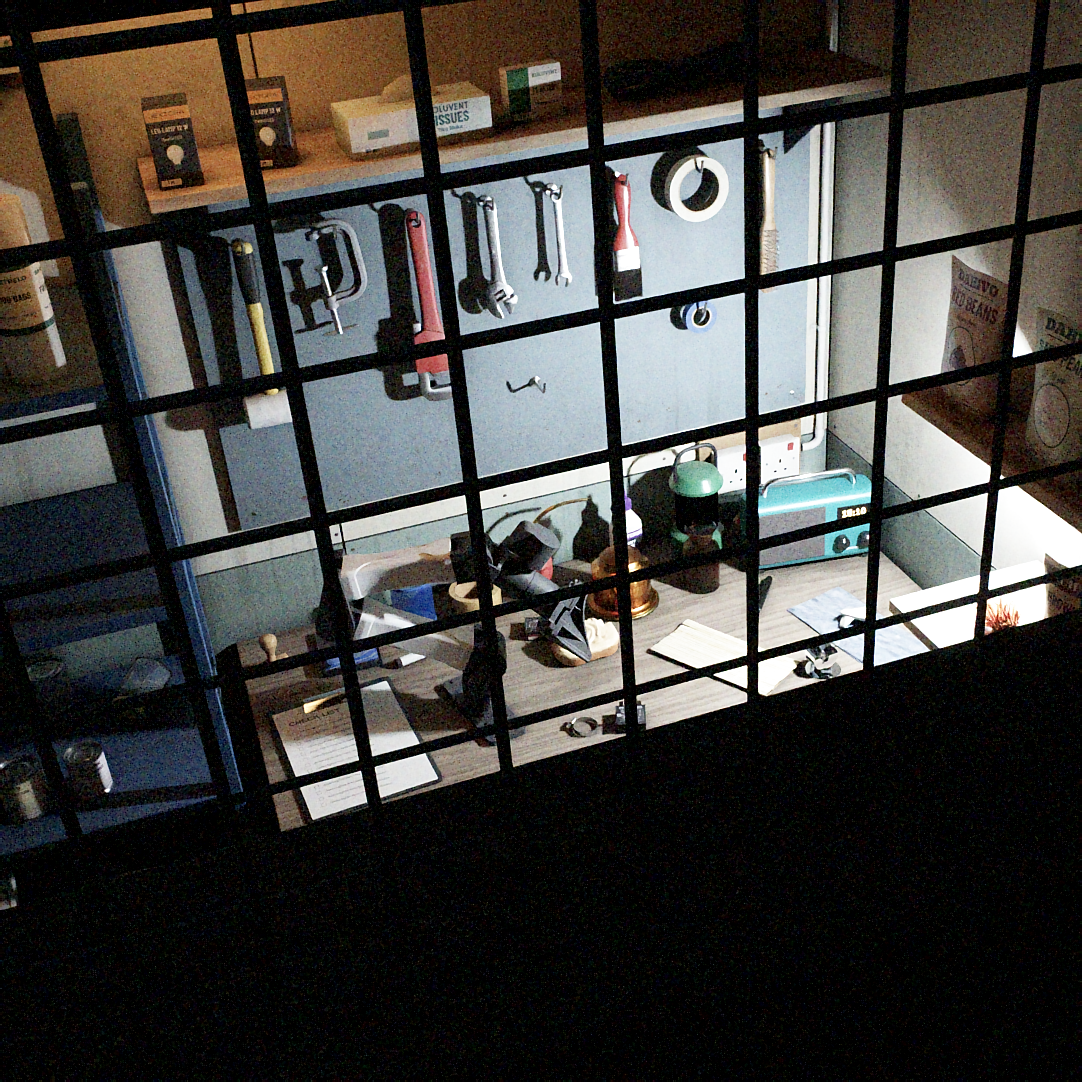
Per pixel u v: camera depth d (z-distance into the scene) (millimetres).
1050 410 1671
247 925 331
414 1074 290
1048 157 1947
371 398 2448
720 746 373
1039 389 1686
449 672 2472
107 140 2119
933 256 2291
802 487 2628
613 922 322
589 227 2424
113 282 2187
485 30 2221
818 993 312
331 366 247
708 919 320
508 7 2215
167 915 336
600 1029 297
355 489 2524
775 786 357
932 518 2495
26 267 1782
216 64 2117
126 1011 311
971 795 349
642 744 376
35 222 2143
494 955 316
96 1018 310
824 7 2385
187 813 283
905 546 2617
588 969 311
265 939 304
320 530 259
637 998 302
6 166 2091
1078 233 1923
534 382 2530
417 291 2379
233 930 330
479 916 327
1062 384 1646
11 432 234
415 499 265
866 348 2584
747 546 295
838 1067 328
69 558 2169
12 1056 303
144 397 2296
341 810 2173
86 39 209
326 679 2484
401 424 2491
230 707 2682
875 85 2210
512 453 2593
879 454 293
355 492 2527
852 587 2600
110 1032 306
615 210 2424
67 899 343
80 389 1832
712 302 2574
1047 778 352
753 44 240
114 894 343
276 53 2137
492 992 307
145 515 247
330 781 2234
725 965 308
